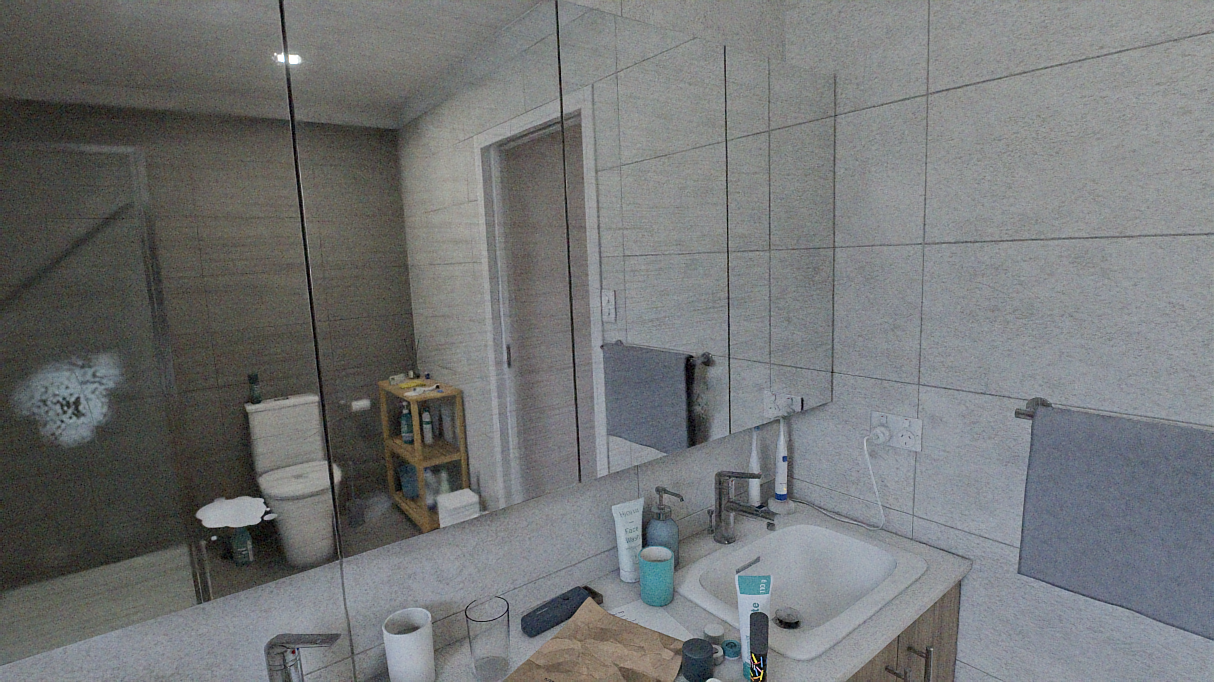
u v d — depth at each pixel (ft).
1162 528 2.908
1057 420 3.240
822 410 4.758
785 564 4.437
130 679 2.389
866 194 4.248
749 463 4.626
